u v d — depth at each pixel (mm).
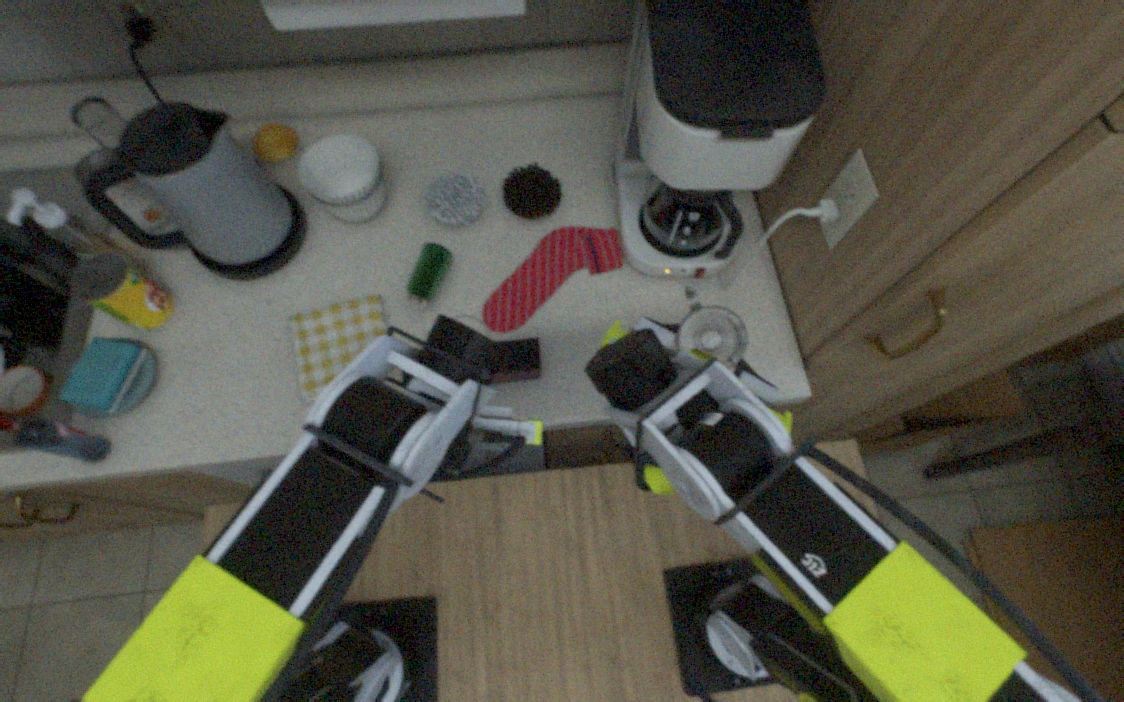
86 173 814
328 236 908
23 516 988
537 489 747
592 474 756
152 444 783
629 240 868
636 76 728
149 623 273
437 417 327
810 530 330
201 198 732
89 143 967
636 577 710
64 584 1555
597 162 971
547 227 922
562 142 985
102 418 795
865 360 846
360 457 306
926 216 562
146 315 816
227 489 1153
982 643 292
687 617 681
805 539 328
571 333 854
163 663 266
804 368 849
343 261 892
